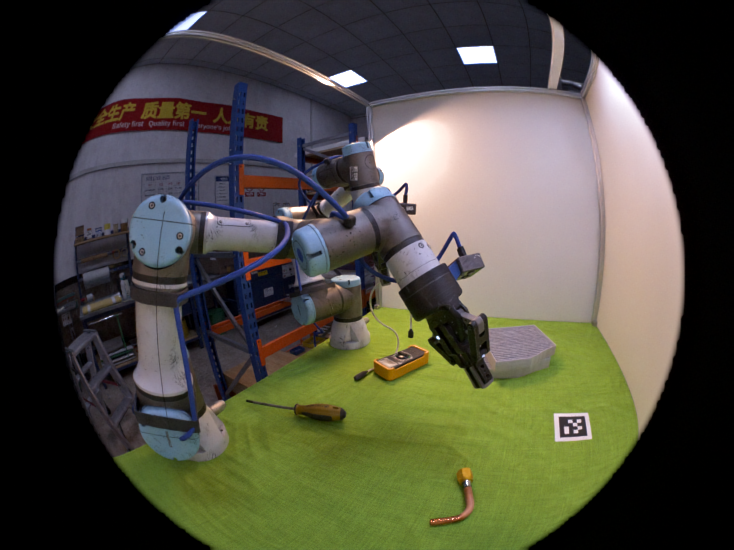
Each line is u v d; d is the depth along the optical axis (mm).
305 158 2276
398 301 1172
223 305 1370
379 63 3590
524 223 873
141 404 218
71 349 664
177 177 2824
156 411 214
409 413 514
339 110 5750
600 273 738
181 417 235
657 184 261
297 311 735
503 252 932
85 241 1536
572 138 702
